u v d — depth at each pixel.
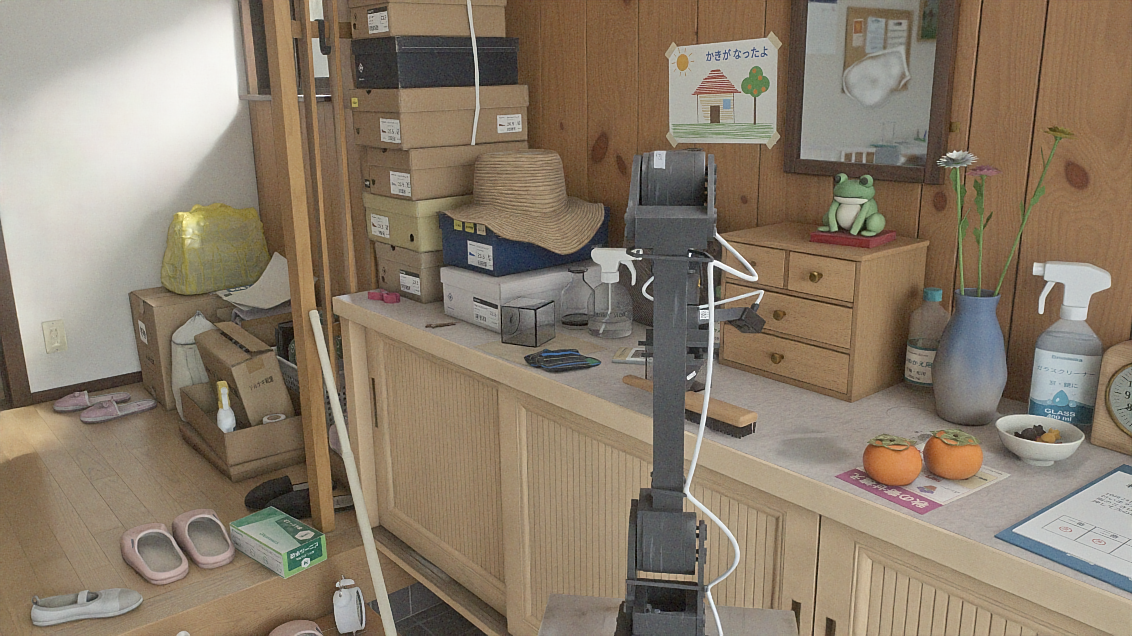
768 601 1.277
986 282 1.408
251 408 2.694
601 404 1.435
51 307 3.271
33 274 3.214
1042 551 0.957
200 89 3.459
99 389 3.420
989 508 1.059
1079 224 1.289
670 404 0.919
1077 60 1.254
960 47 1.376
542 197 1.862
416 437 2.076
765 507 1.241
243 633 2.085
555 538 1.661
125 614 1.973
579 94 2.063
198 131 3.483
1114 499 1.067
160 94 3.371
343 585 2.110
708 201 0.862
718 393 1.457
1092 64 1.240
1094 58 1.237
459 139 2.049
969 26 1.360
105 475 2.678
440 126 2.012
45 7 3.086
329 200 3.172
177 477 2.656
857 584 1.144
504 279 1.821
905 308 1.456
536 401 1.617
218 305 3.231
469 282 1.864
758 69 1.668
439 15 1.958
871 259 1.363
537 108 2.189
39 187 3.175
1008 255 1.375
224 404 2.611
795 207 1.660
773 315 1.466
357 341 2.161
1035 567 0.933
